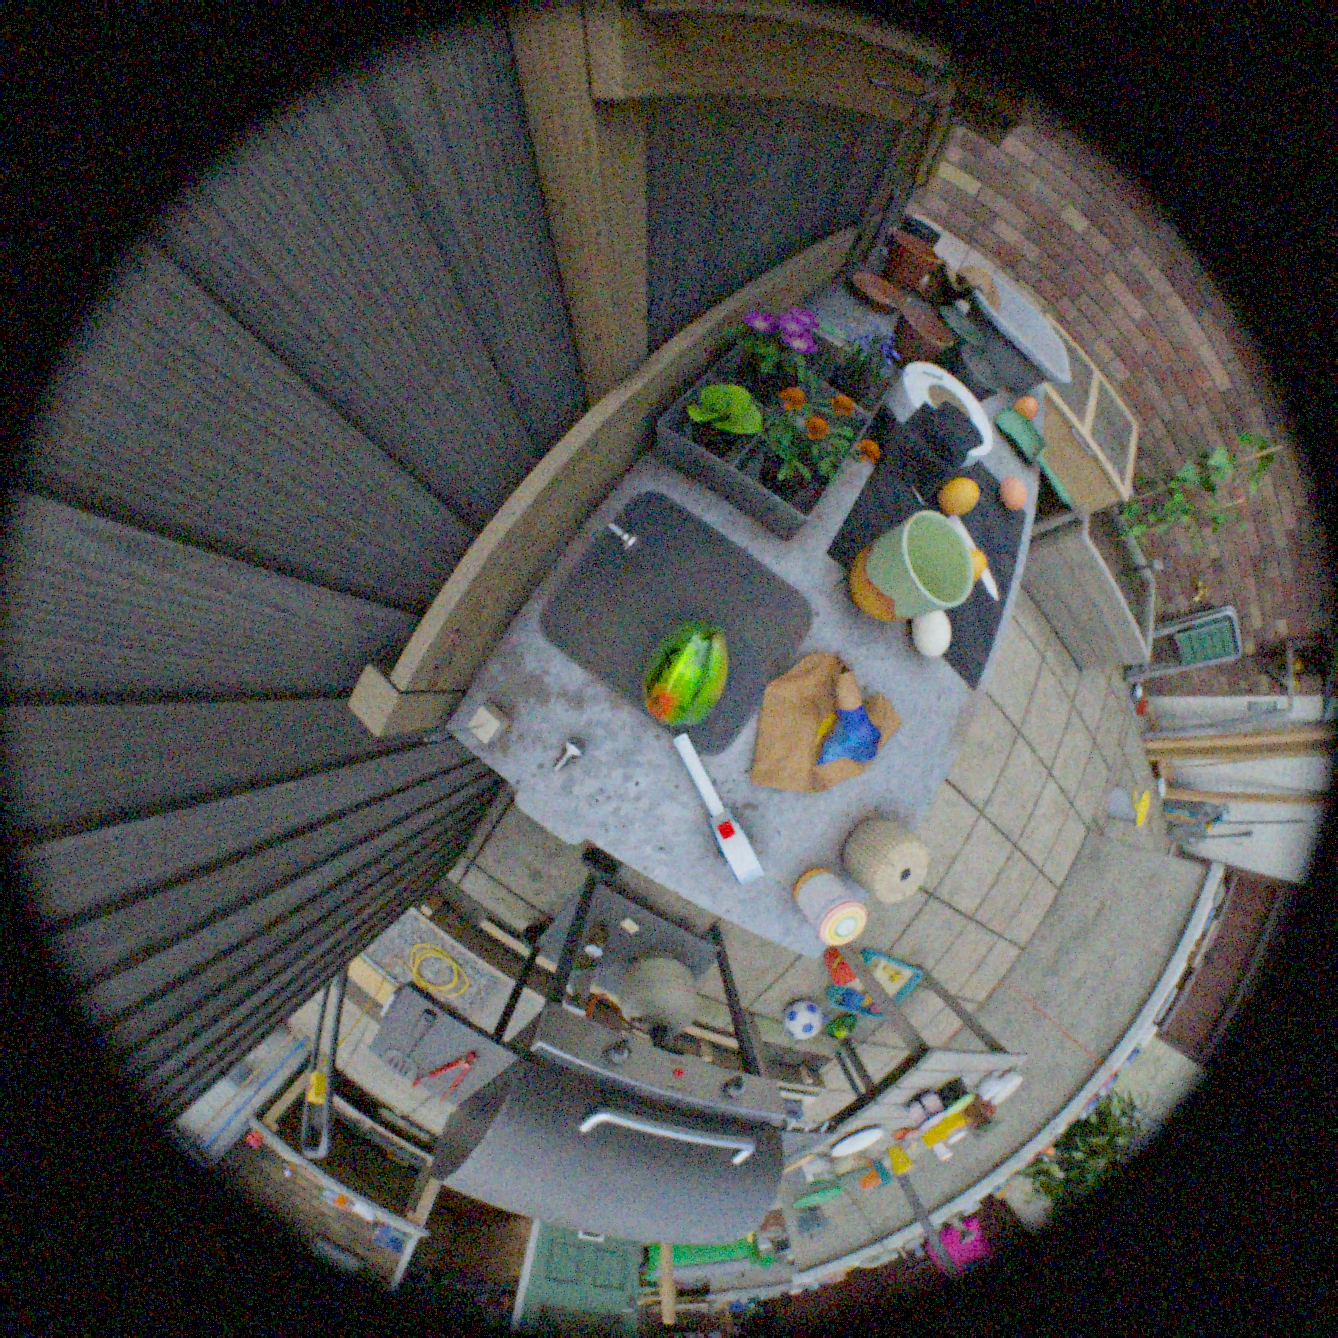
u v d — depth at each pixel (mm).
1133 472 629
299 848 239
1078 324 421
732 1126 330
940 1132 357
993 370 283
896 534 232
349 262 59
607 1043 418
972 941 1135
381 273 74
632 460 323
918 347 297
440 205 65
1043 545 1001
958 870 1157
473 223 85
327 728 230
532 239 114
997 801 1176
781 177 163
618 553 324
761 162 138
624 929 974
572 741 305
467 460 222
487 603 264
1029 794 1183
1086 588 910
